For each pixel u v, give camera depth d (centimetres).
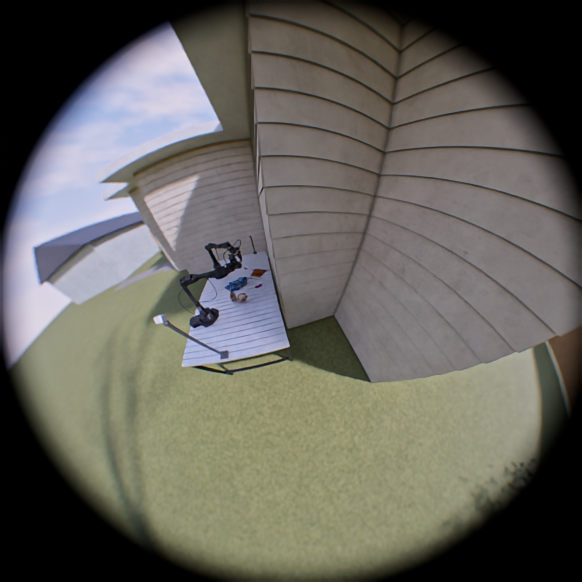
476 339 21.5
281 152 33.7
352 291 120.4
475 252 20.1
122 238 290.2
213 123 63.4
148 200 108.5
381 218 62.0
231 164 136.7
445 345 36.0
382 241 68.8
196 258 241.3
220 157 120.3
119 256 283.2
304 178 45.3
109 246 221.7
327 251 86.4
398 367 68.7
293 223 62.9
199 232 203.7
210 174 135.0
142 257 441.0
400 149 29.1
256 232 256.6
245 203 200.4
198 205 165.3
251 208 212.5
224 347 69.4
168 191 119.6
